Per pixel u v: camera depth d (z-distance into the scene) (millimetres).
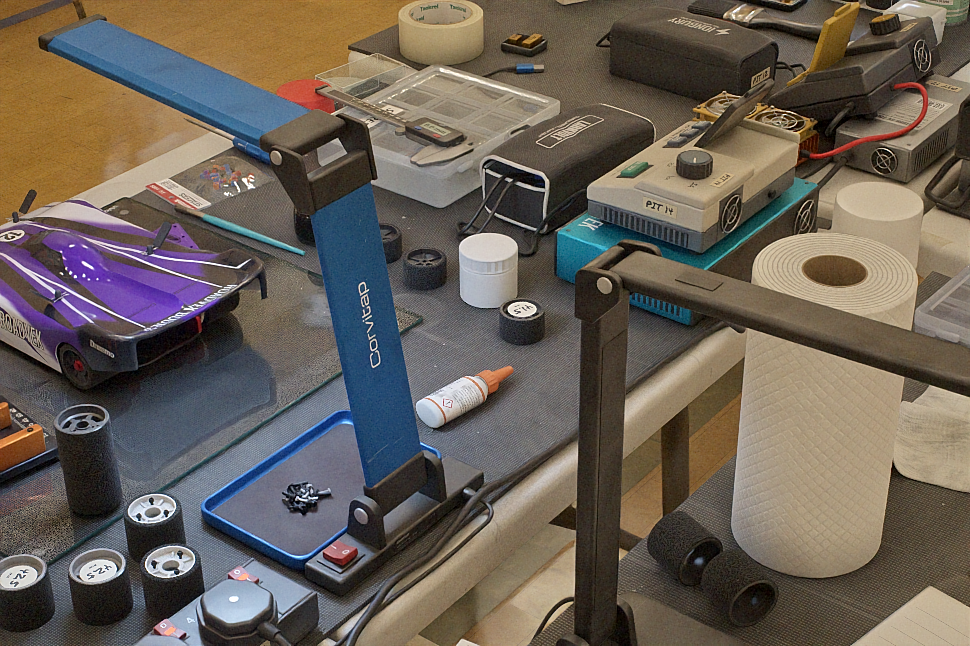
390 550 1248
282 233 1693
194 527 1290
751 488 1224
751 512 1233
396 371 1231
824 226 1688
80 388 1443
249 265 1488
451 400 1400
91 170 3499
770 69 1958
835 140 1806
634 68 1997
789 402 1161
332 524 1283
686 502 1310
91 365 1413
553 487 1348
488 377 1429
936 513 1296
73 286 1489
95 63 1224
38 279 1504
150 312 1440
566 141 1699
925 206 1758
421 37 2042
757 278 1154
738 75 1905
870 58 1835
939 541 1267
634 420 1427
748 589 1209
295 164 1122
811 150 1815
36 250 1528
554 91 1986
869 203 1225
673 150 1601
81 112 3748
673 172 1533
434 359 1490
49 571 1247
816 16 2183
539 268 1627
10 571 1197
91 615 1190
